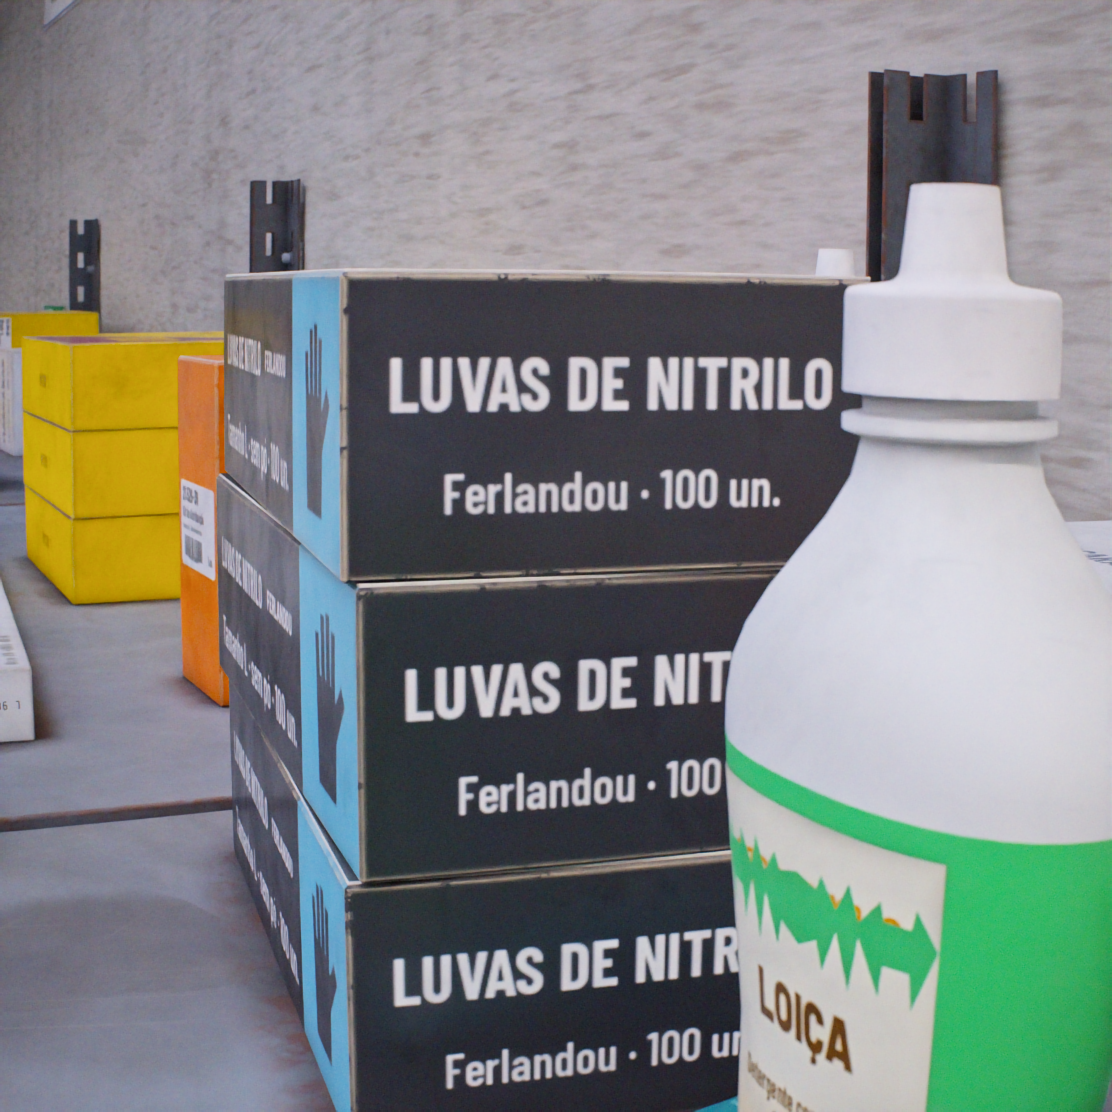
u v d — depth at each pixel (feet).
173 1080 1.457
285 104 5.610
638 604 1.343
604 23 3.610
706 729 1.375
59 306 9.434
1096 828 0.697
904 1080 0.747
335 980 1.373
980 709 0.705
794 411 1.356
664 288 1.312
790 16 2.991
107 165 8.221
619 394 1.314
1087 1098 0.741
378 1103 1.341
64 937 1.779
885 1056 0.753
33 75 10.220
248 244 6.053
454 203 4.377
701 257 3.317
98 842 2.096
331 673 1.376
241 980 1.686
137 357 3.631
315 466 1.371
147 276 7.499
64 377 3.644
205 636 2.851
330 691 1.383
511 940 1.353
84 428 3.604
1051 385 0.764
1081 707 0.703
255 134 5.930
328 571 1.372
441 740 1.309
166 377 3.664
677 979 1.398
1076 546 0.770
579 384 1.304
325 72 5.236
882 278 2.579
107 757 2.480
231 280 1.908
